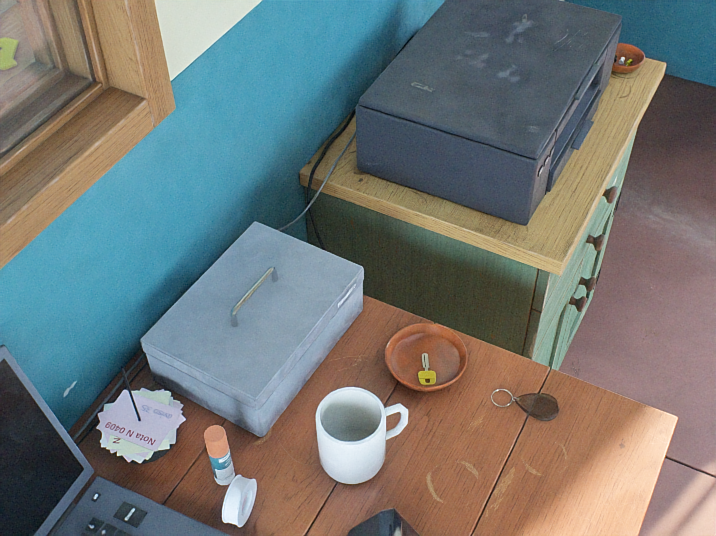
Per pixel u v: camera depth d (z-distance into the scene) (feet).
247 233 4.116
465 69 4.691
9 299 3.157
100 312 3.681
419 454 3.637
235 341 3.684
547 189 4.694
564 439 3.675
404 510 3.469
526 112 4.433
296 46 4.410
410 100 4.515
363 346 4.022
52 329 3.434
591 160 4.920
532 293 4.703
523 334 4.957
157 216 3.818
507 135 4.312
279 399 3.691
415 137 4.506
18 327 3.251
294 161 4.825
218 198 4.230
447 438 3.687
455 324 5.189
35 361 3.407
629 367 6.952
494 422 3.736
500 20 5.008
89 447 3.687
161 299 4.077
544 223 4.588
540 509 3.463
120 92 3.455
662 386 6.825
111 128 3.303
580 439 3.673
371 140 4.669
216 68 3.839
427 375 3.877
